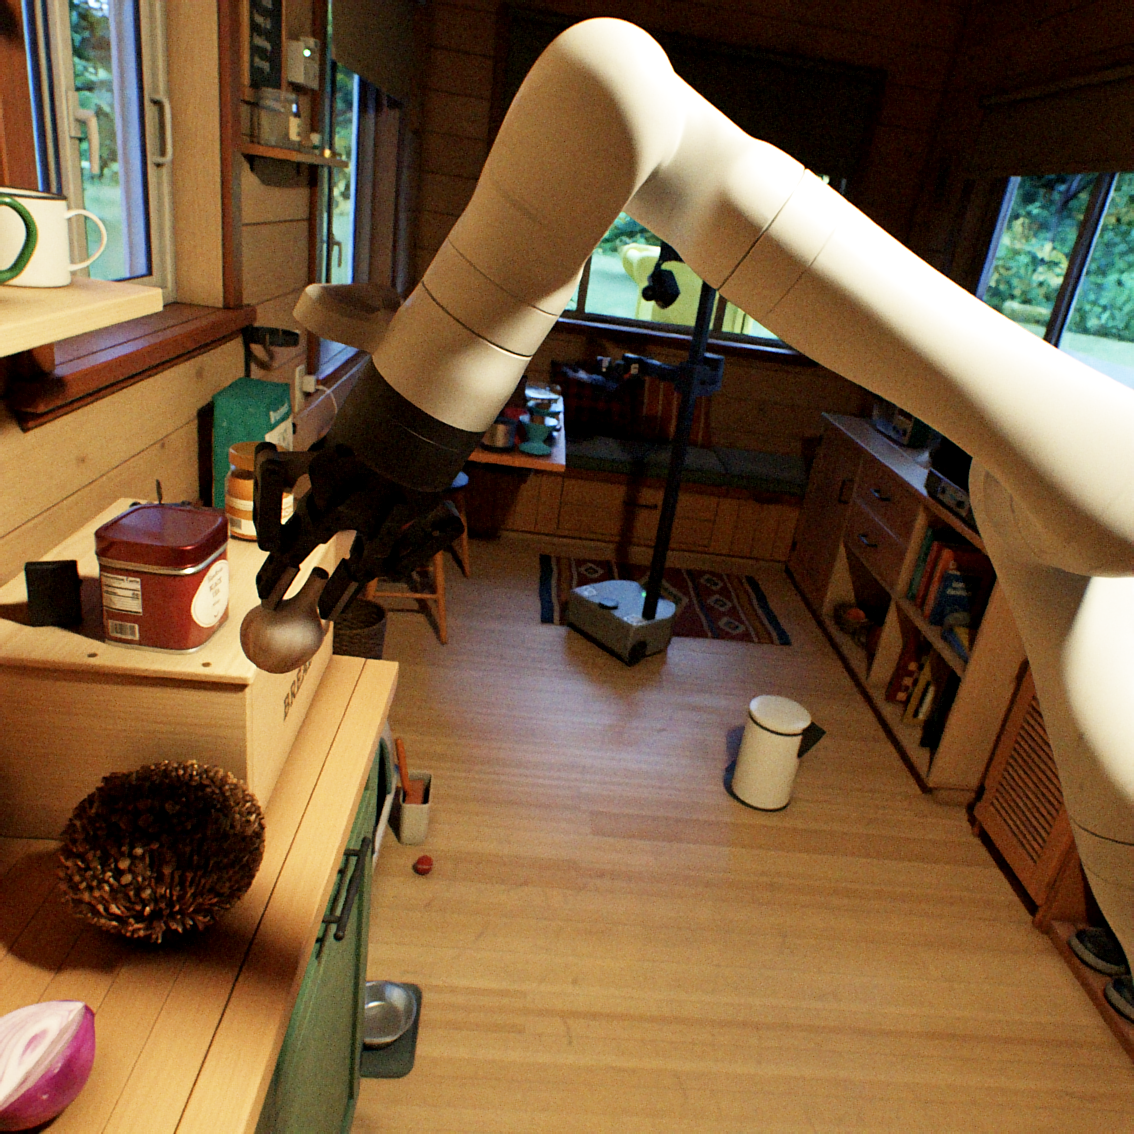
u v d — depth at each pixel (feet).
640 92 1.210
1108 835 1.575
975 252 11.899
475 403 1.481
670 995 5.856
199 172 5.151
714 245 1.334
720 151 1.396
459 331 1.412
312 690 3.295
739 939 6.406
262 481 1.505
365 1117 4.805
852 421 11.958
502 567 12.091
